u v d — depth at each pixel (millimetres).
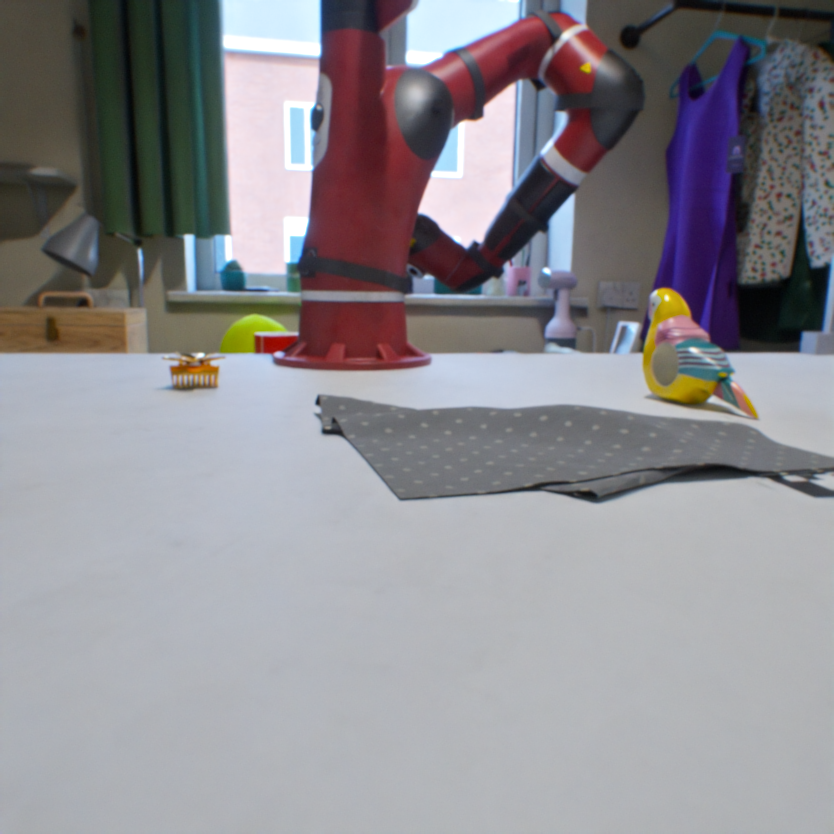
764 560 259
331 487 344
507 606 218
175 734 154
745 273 1947
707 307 1894
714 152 1914
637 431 432
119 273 2004
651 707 166
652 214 2273
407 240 871
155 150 1815
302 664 182
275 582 233
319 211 847
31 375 739
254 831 127
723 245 1894
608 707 166
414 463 389
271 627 202
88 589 225
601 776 143
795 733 158
